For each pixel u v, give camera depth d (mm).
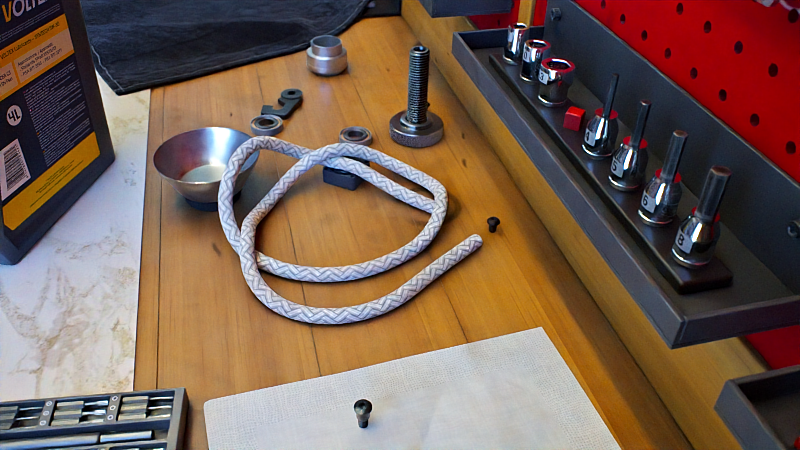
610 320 482
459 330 477
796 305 294
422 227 566
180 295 496
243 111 711
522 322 485
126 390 427
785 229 314
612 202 358
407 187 611
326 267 509
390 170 632
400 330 475
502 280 518
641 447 406
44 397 421
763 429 240
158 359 449
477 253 542
